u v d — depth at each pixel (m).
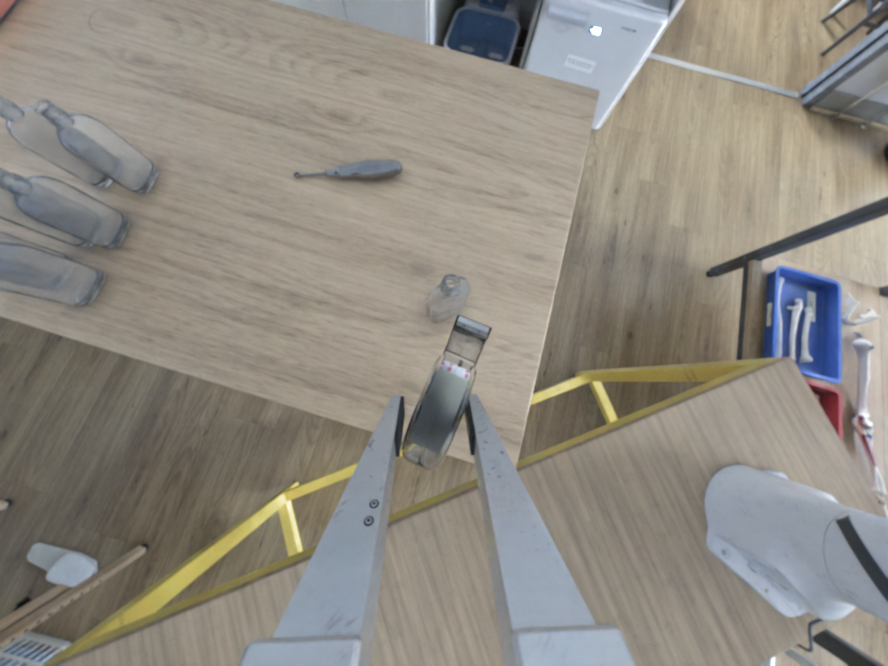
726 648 0.449
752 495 0.443
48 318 0.424
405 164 0.500
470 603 0.448
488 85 0.541
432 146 0.509
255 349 0.426
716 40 1.796
